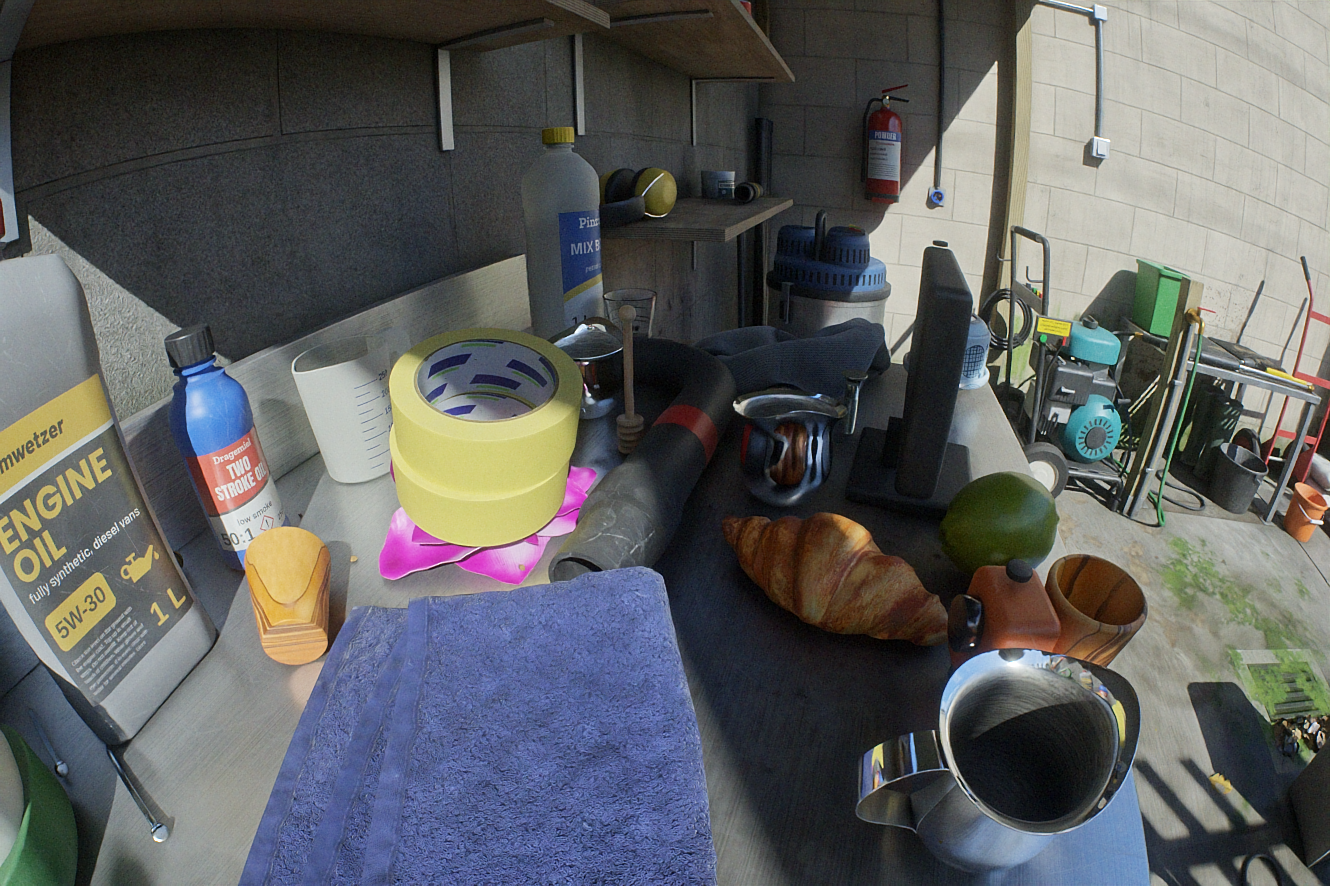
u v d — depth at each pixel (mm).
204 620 226
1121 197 1750
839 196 2246
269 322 382
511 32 461
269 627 210
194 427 243
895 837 158
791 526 279
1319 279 1336
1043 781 148
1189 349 1340
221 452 258
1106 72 1539
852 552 254
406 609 263
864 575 246
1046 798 142
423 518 284
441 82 501
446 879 136
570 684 216
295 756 175
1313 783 441
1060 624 170
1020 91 1685
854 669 235
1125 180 1710
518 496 280
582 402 453
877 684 225
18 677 159
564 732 195
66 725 152
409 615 242
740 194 1235
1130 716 114
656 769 180
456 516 276
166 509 289
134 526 183
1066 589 207
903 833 159
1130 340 1981
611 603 233
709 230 726
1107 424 1602
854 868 150
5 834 58
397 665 224
